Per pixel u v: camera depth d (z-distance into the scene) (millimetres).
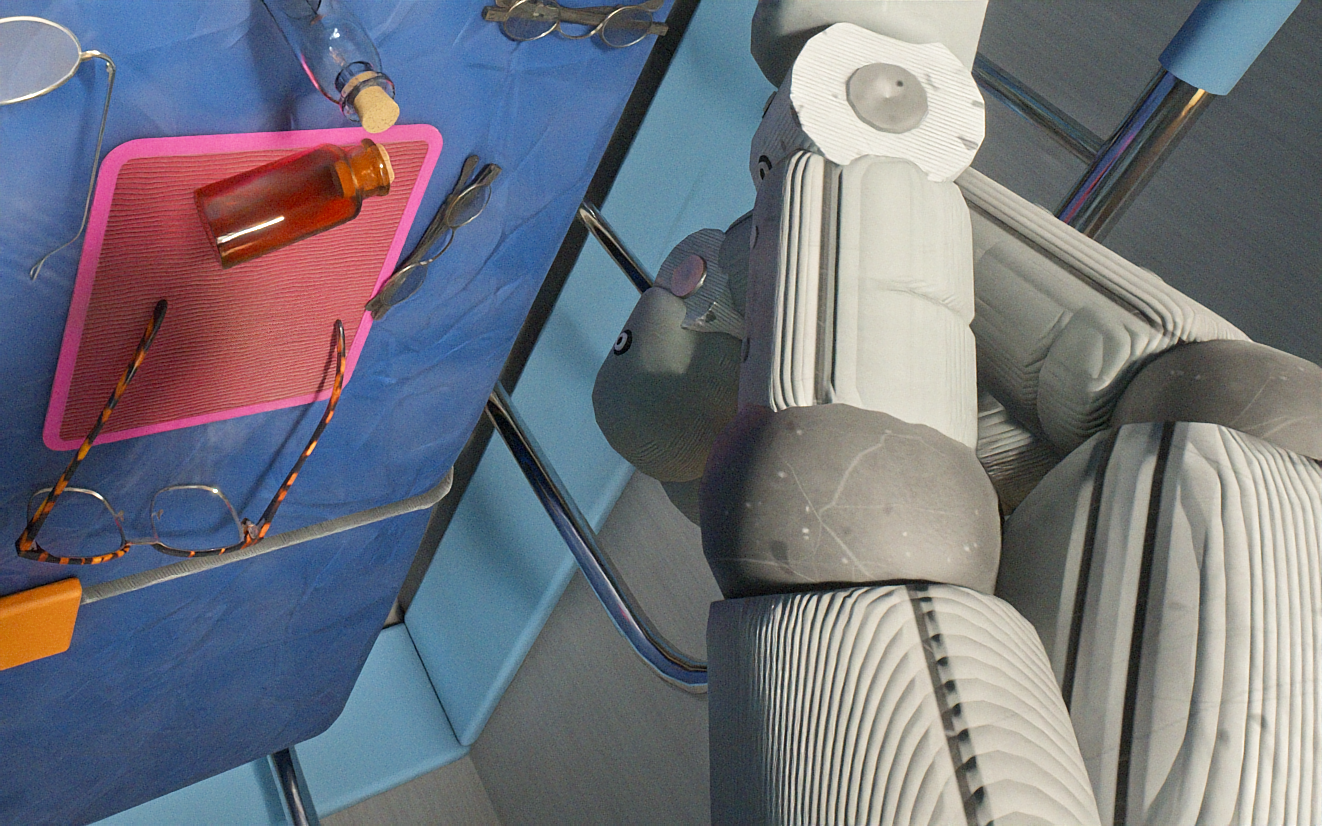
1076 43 600
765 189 99
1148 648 67
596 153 614
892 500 78
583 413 922
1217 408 76
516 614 1005
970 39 102
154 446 584
